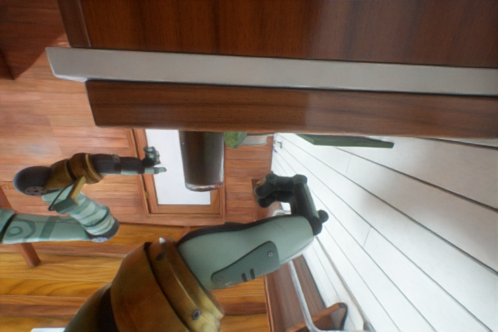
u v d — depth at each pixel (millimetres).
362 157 420
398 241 315
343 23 146
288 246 100
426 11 145
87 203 367
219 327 82
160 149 1515
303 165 802
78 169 300
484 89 169
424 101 172
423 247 272
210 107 167
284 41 149
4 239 344
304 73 159
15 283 1128
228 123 173
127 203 1685
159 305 65
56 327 940
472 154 217
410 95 170
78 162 302
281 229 100
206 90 162
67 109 1362
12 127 1396
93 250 1379
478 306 209
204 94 163
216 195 1689
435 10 145
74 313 974
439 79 164
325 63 156
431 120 179
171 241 90
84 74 153
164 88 160
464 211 223
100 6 137
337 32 148
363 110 173
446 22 148
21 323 941
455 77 164
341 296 484
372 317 372
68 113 1373
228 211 1758
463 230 224
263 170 1608
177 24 142
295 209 140
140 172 358
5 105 1337
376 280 363
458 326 227
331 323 473
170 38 146
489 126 184
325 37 149
